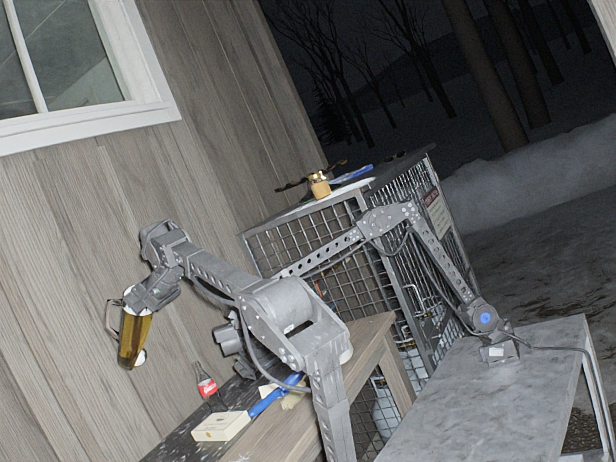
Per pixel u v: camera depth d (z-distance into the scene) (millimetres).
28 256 1339
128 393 1480
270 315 694
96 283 1503
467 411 1269
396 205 1347
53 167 1494
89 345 1422
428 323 2047
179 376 1670
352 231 1355
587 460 1524
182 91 2142
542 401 1155
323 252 1343
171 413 1590
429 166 2781
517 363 1386
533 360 1360
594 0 1252
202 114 2212
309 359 654
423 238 1390
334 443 738
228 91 2436
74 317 1409
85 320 1438
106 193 1647
